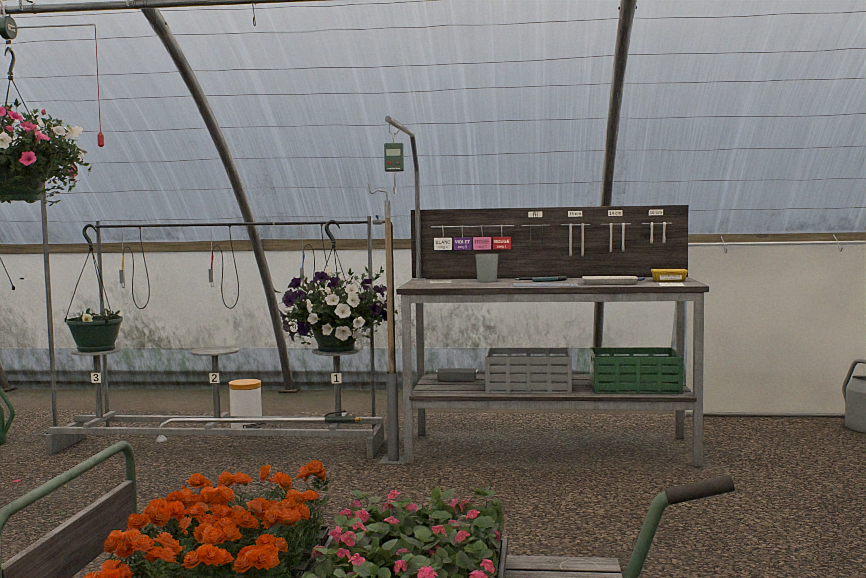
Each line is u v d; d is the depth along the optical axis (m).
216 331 5.853
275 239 5.337
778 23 3.823
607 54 4.066
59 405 5.681
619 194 4.882
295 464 4.256
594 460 4.235
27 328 5.976
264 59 4.173
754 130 4.451
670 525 3.358
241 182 4.947
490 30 3.931
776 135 4.468
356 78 4.266
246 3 3.634
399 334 5.729
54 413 4.912
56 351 6.060
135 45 4.126
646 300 4.057
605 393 4.174
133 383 6.143
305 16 3.881
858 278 4.932
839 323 5.408
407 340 4.190
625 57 3.991
